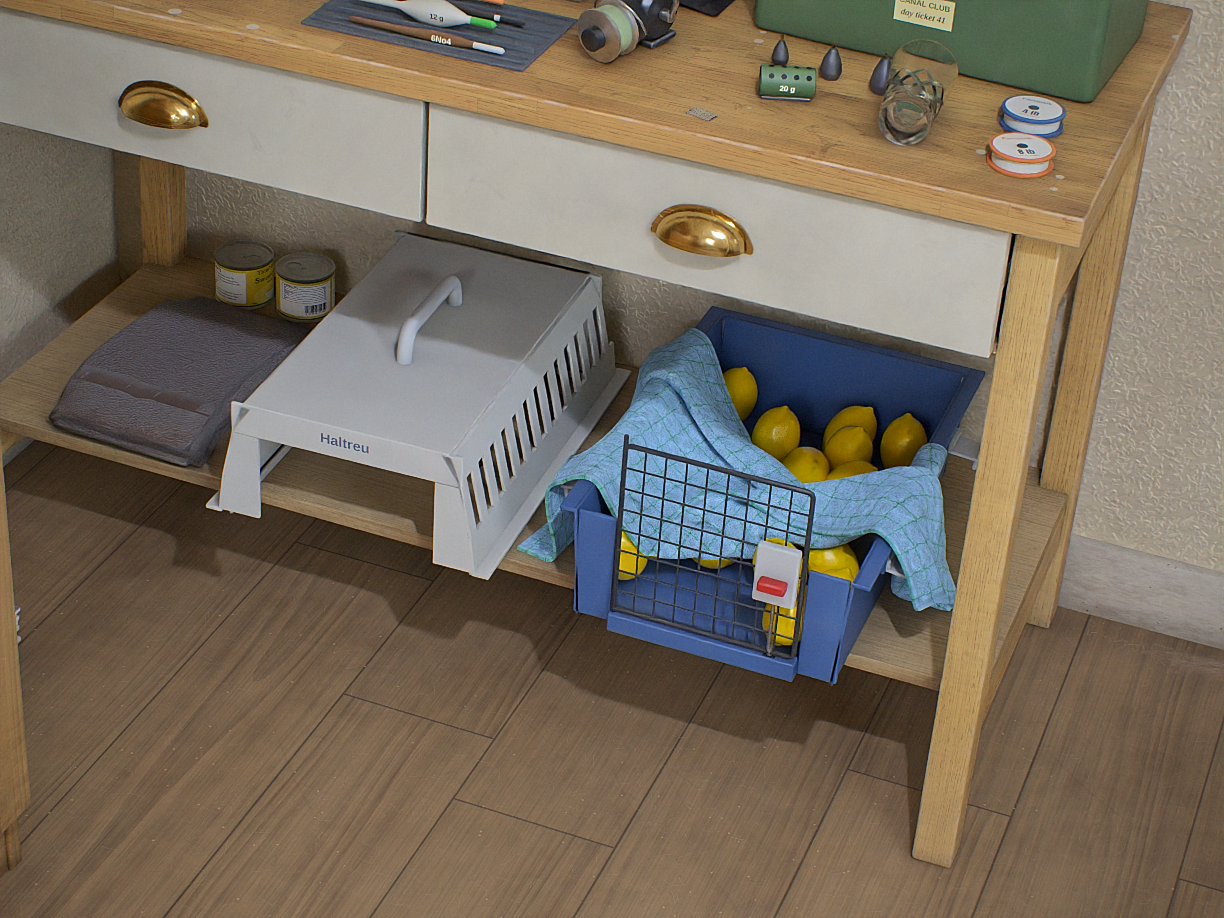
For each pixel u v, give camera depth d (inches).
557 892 101.93
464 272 117.18
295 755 108.25
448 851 103.63
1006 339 91.35
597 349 118.39
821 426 117.59
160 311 121.67
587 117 91.98
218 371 117.27
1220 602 118.00
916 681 103.51
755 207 91.78
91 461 126.92
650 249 94.33
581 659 115.39
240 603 117.41
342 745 109.03
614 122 91.66
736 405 115.96
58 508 123.15
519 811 106.05
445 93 93.72
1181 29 102.24
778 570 99.24
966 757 101.40
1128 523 118.42
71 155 125.90
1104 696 115.50
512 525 109.59
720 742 110.86
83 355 120.64
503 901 101.28
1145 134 105.94
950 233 89.37
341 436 105.07
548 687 113.45
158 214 127.27
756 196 91.54
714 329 116.30
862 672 115.90
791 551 98.68
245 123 98.36
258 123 98.13
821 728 112.16
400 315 113.32
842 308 92.52
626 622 103.72
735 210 92.15
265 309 125.58
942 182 88.48
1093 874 104.93
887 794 108.54
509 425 108.82
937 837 104.00
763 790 108.24
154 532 121.92
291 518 123.70
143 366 117.17
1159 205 109.94
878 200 89.25
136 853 102.32
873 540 110.48
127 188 130.72
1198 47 105.78
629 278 121.99
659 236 93.10
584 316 116.72
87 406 113.97
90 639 114.33
